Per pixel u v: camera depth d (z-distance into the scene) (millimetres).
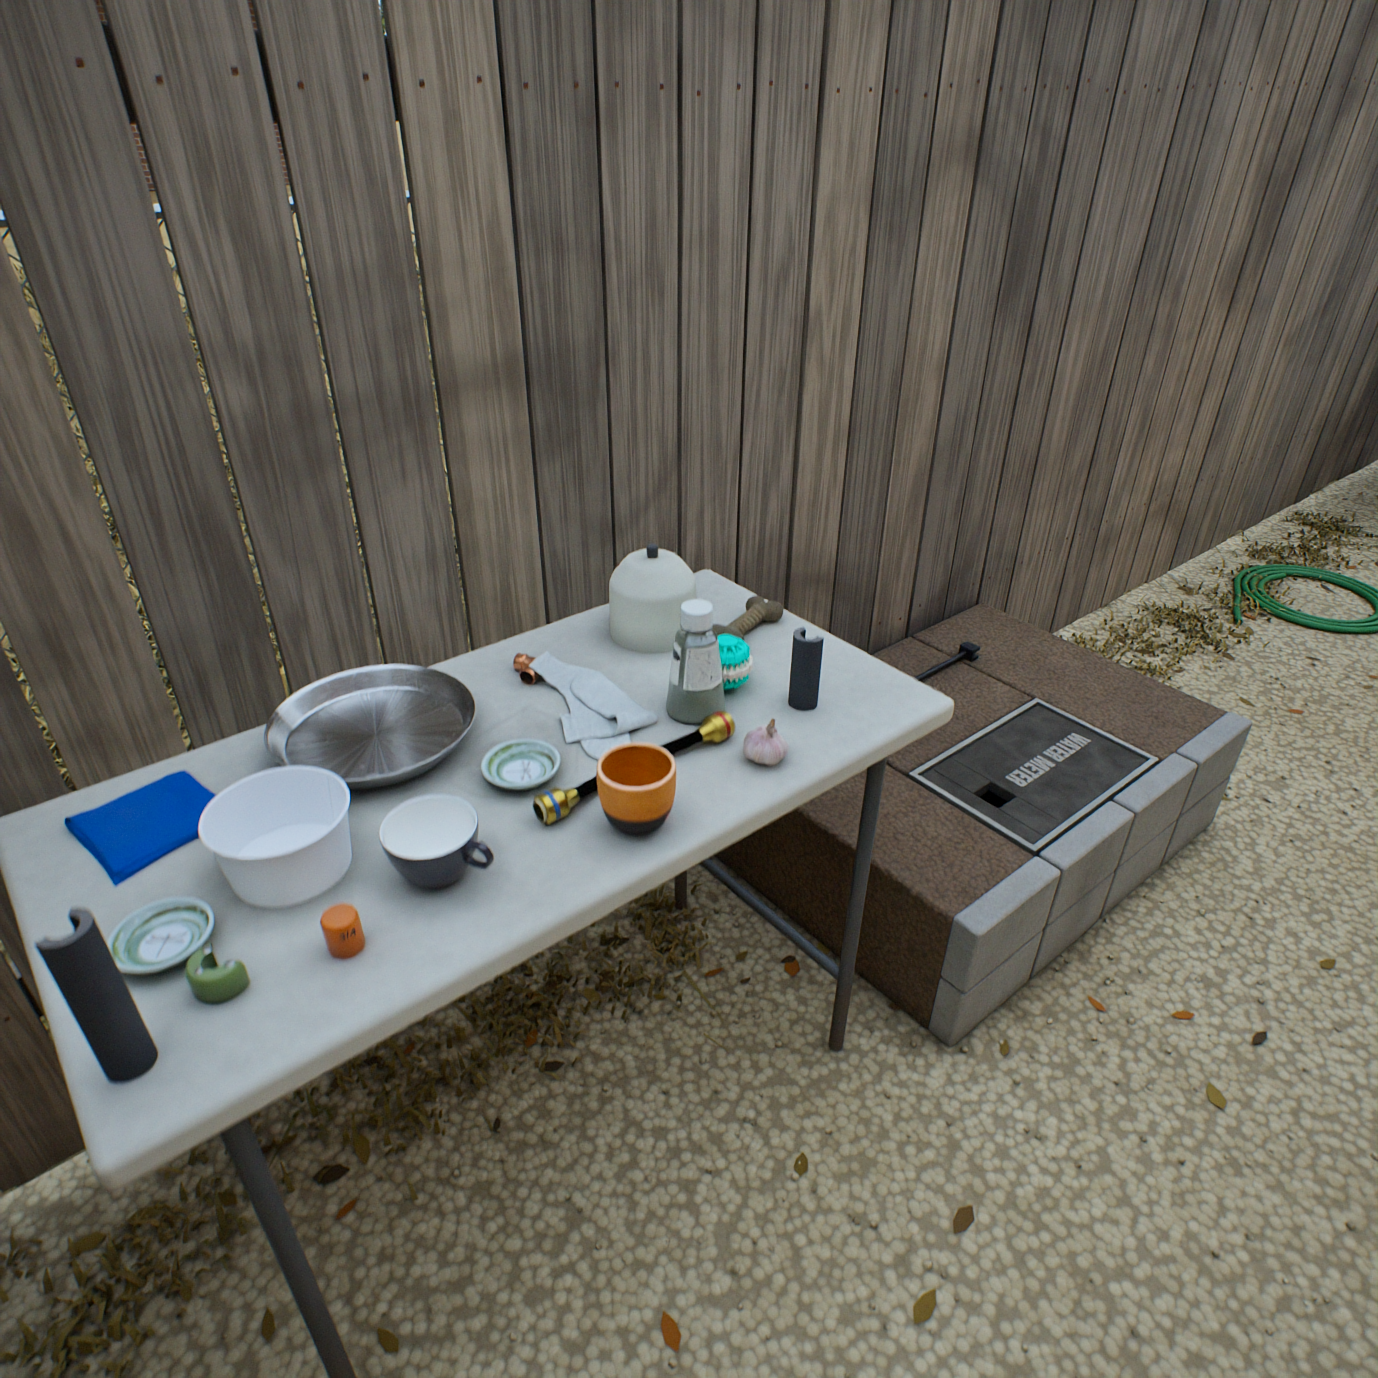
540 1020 1751
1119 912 2013
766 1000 1813
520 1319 1344
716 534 1813
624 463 1598
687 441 1666
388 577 1409
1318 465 3857
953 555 2391
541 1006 1778
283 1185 1500
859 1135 1583
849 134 1596
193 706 1306
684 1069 1685
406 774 1143
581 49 1253
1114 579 3070
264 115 1063
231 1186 1485
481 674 1381
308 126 1093
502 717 1291
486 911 993
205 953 898
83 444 4292
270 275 1135
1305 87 2487
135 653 1223
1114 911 2015
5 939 1278
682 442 1660
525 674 1364
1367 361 3681
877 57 1564
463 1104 1622
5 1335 1326
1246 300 2806
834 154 1594
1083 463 2605
